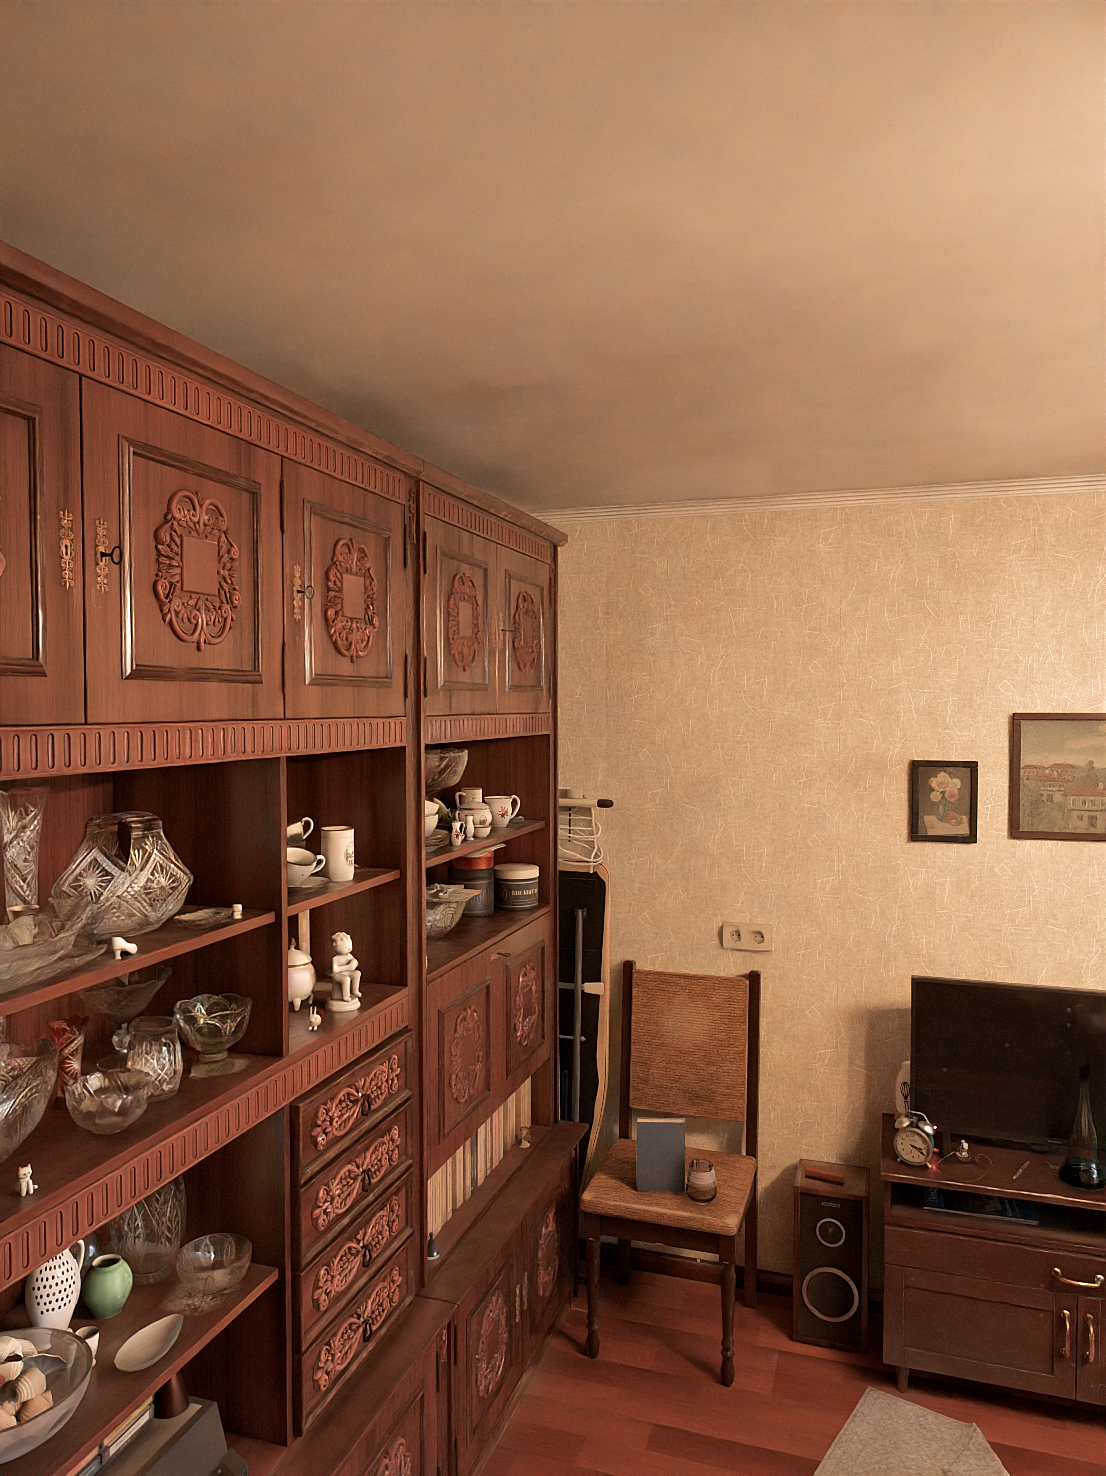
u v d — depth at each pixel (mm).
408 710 2189
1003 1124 2774
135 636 1400
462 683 2440
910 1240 2681
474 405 2176
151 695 1431
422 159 1194
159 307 1638
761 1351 2923
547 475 2841
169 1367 1506
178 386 1479
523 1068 2896
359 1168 1986
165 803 1818
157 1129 1459
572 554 3351
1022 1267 2596
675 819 3270
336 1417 1877
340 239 1399
